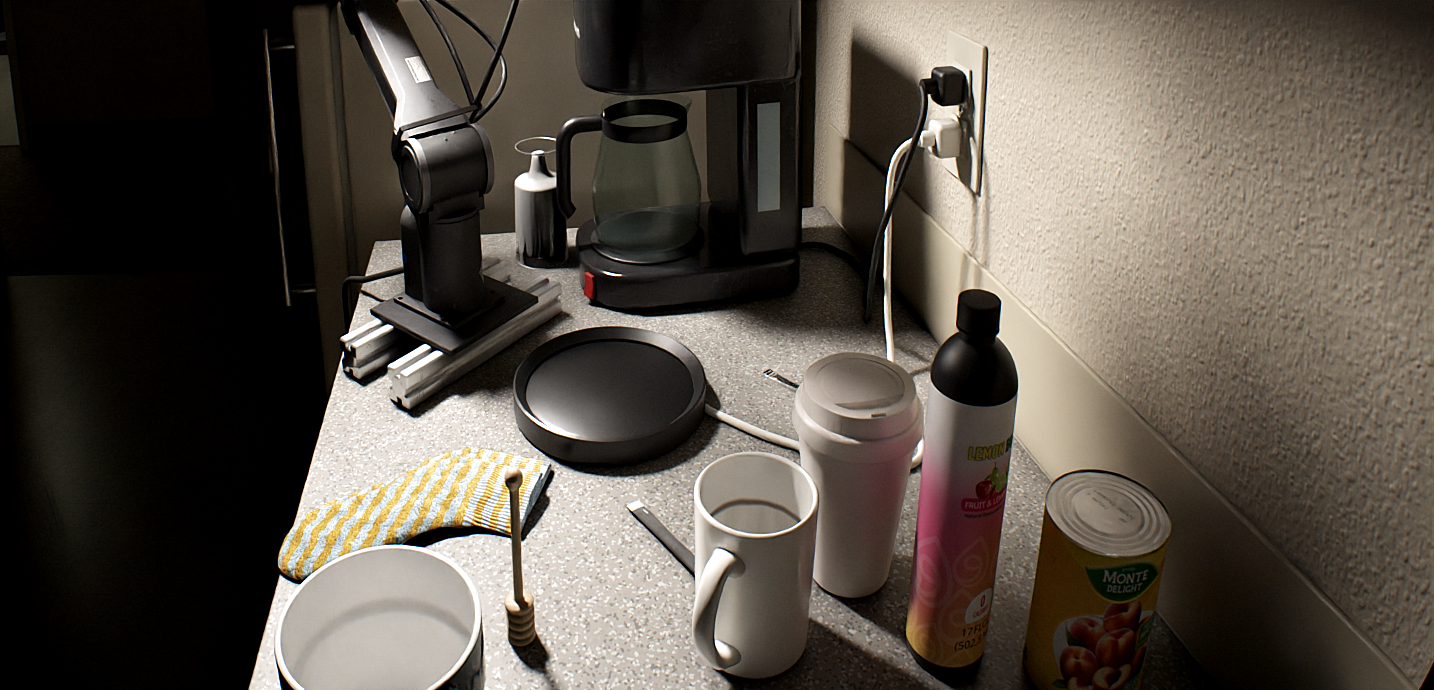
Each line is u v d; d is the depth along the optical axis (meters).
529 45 1.226
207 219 3.873
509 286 0.972
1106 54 0.618
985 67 0.795
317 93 1.210
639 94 0.954
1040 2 0.703
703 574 0.510
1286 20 0.447
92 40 4.764
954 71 0.820
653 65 0.946
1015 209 0.750
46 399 2.554
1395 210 0.375
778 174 0.977
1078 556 0.473
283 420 2.499
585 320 0.979
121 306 3.122
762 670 0.532
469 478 0.711
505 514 0.680
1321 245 0.423
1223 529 0.484
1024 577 0.591
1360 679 0.368
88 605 1.810
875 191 1.053
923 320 0.926
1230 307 0.493
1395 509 0.365
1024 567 0.600
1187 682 0.486
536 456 0.763
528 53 1.228
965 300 0.505
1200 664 0.501
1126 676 0.471
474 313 0.909
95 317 3.042
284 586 0.620
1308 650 0.408
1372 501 0.380
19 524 2.034
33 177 4.382
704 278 0.988
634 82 0.950
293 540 0.646
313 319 3.049
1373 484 0.380
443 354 0.860
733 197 1.008
